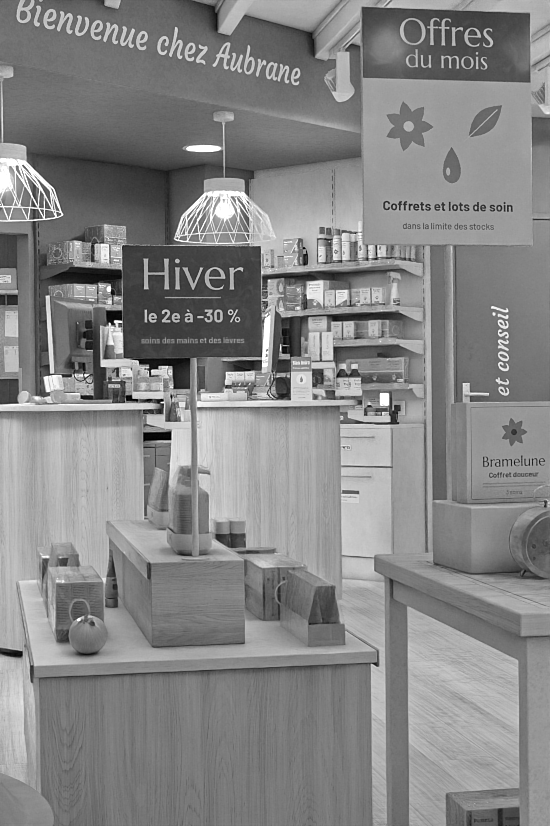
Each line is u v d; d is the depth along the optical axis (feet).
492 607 6.328
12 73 20.838
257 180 30.472
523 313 28.512
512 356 28.483
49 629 11.221
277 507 23.065
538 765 6.081
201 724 9.959
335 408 24.112
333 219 29.311
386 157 8.278
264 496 22.948
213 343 10.505
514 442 7.540
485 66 8.377
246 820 10.024
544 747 6.085
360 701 10.159
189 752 9.946
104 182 29.314
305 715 10.090
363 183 8.257
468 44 8.357
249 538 22.983
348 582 27.384
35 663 9.794
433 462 28.213
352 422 28.421
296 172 30.051
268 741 10.045
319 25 24.910
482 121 8.378
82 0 21.580
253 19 24.340
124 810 9.871
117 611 12.121
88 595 10.656
